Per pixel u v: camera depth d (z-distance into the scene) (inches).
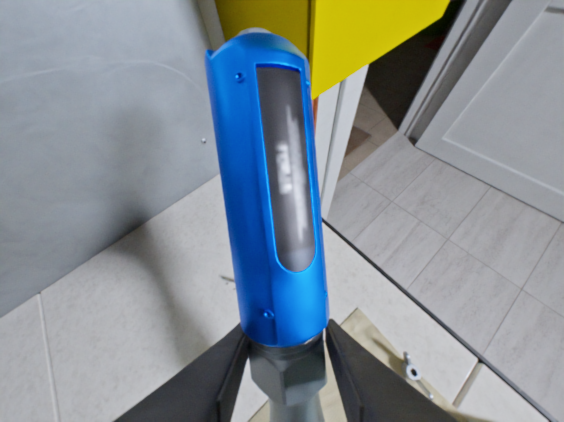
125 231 9.73
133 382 6.93
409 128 51.45
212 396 2.24
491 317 31.71
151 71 6.52
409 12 6.73
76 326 8.02
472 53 35.21
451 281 34.76
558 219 38.47
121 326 7.87
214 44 7.75
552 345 29.42
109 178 7.74
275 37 2.57
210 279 8.47
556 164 34.41
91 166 7.10
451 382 6.20
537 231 37.70
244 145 2.61
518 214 39.66
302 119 2.68
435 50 73.18
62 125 5.96
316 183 3.05
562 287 32.89
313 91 6.06
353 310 7.41
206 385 2.37
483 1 30.80
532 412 5.75
